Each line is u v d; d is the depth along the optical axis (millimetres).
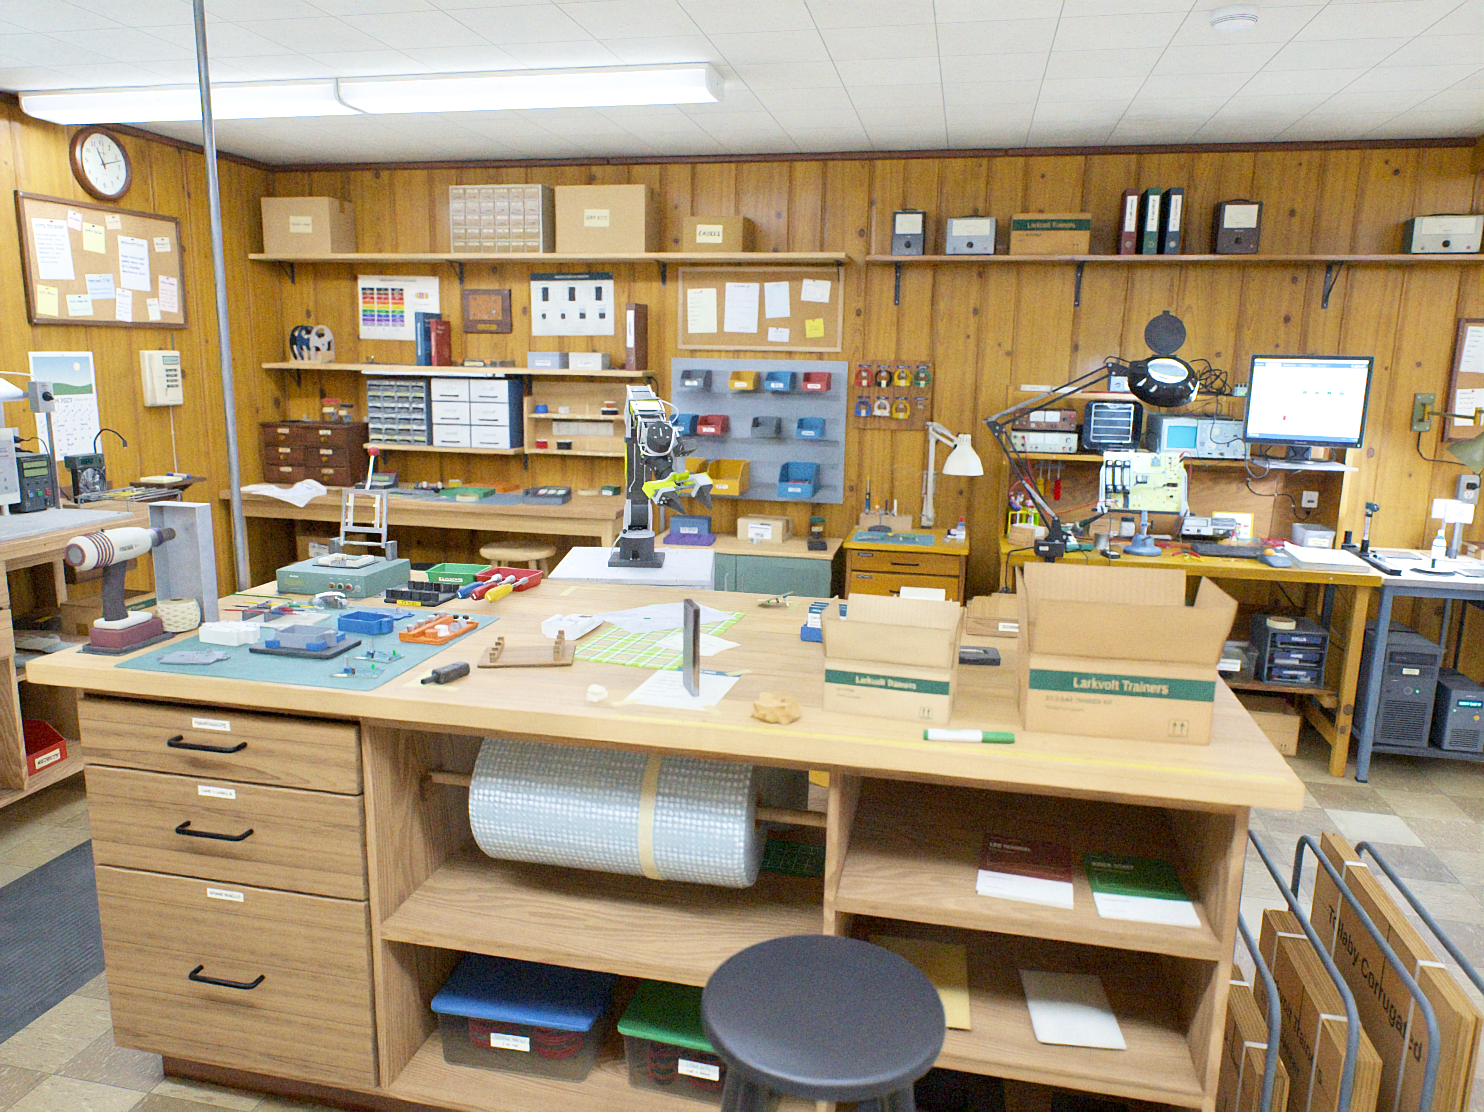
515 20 2687
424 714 1694
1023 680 1635
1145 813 1966
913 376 4479
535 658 1892
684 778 1776
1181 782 1449
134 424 4241
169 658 1863
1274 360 3706
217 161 4611
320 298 5036
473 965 2071
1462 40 2716
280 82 3341
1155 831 1892
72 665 1840
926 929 2015
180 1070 2097
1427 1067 1558
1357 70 3013
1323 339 4125
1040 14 2567
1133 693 1555
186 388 4507
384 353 5015
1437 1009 1628
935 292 4414
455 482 4868
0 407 3630
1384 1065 1805
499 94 3210
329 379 5105
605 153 4506
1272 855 3126
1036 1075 1631
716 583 4438
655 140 4205
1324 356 3627
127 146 4120
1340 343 4115
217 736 1830
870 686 1640
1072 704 1574
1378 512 4197
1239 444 3878
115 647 1914
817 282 4498
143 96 3458
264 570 5085
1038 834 1872
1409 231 3899
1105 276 4256
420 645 1991
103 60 3143
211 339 4638
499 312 4823
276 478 4980
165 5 2616
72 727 3436
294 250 4765
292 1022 1911
